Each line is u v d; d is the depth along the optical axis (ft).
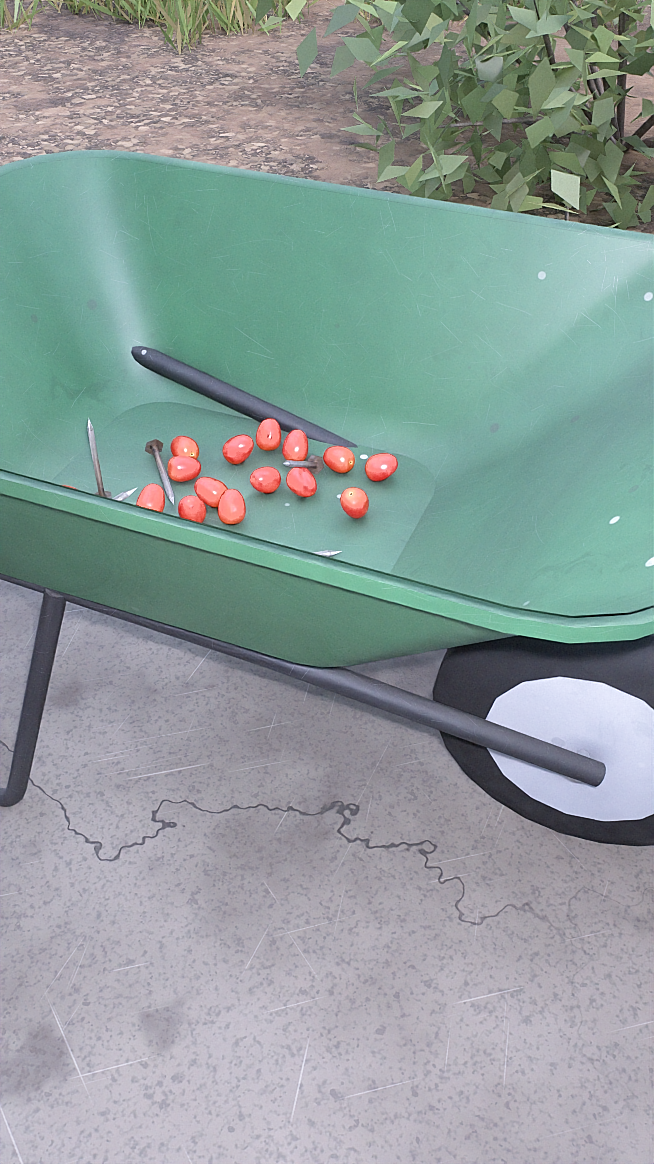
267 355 4.014
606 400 3.391
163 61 11.258
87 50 11.555
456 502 3.558
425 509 3.633
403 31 9.734
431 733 4.292
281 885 3.763
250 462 3.842
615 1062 3.296
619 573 2.487
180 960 3.547
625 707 3.305
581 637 2.095
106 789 4.077
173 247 4.027
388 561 3.427
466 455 3.752
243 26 12.306
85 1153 3.092
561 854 3.864
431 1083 3.246
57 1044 3.333
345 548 3.476
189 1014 3.407
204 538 2.296
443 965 3.537
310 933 3.623
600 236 3.480
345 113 10.023
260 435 3.837
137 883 3.768
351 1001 3.442
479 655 3.456
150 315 4.130
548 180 8.283
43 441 3.815
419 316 3.766
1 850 3.869
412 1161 3.079
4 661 4.588
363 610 2.426
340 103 10.242
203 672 4.543
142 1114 3.175
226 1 12.205
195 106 10.161
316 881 3.776
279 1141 3.119
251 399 4.026
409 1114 3.178
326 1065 3.286
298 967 3.530
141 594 2.920
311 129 9.688
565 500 3.017
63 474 3.784
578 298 3.558
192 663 4.583
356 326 3.859
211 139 9.483
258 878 3.784
